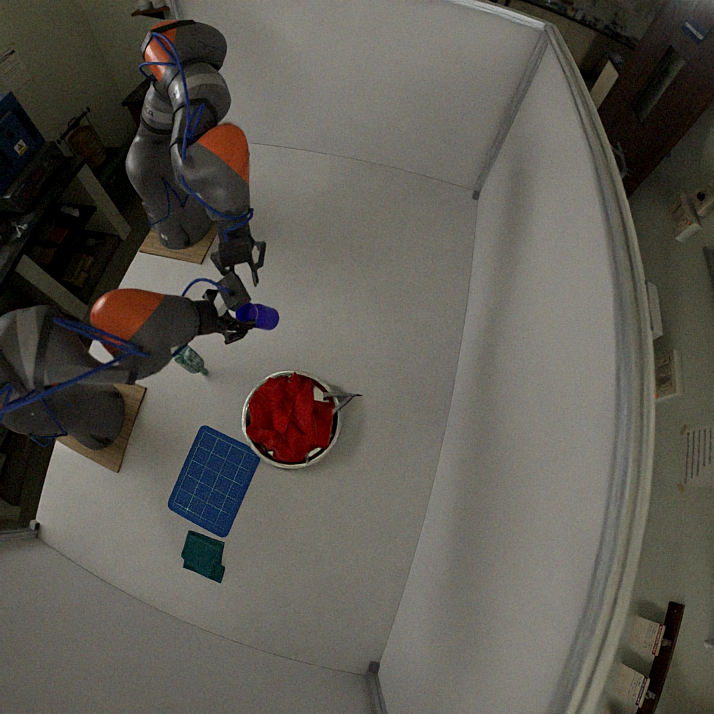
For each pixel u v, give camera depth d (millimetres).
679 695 457
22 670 343
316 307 1190
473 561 575
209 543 925
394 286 1226
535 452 504
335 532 965
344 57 965
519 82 865
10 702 265
